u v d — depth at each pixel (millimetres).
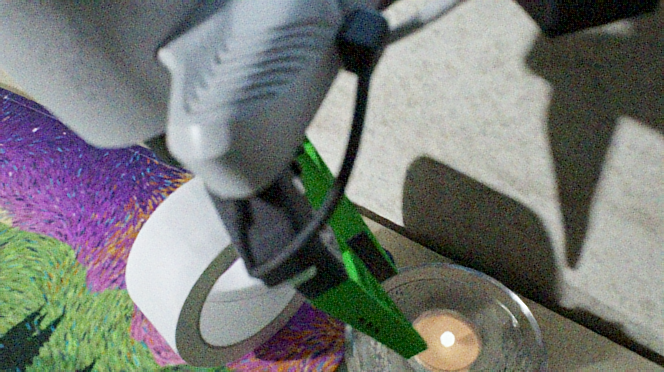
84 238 471
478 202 428
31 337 417
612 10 164
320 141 484
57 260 458
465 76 373
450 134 406
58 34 161
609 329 429
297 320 423
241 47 152
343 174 155
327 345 411
